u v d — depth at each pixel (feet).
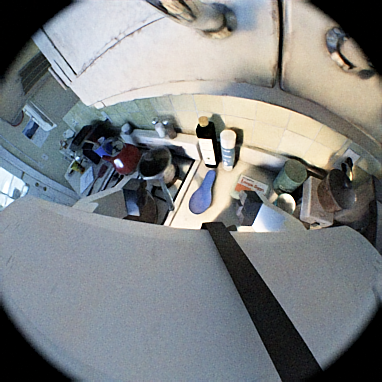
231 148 1.485
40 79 0.519
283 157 1.442
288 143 1.232
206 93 0.286
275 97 0.205
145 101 1.640
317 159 1.117
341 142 0.704
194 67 0.175
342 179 0.632
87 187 2.760
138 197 0.231
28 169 2.819
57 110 1.164
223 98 1.170
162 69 0.196
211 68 0.166
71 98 1.290
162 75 0.211
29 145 2.586
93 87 0.287
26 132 2.216
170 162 1.883
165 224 1.917
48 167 3.887
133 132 2.422
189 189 1.995
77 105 2.267
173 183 2.175
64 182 4.966
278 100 0.207
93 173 2.887
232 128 1.516
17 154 2.083
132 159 2.265
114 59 0.178
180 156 2.311
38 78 0.436
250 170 1.859
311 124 0.839
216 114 1.422
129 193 0.220
